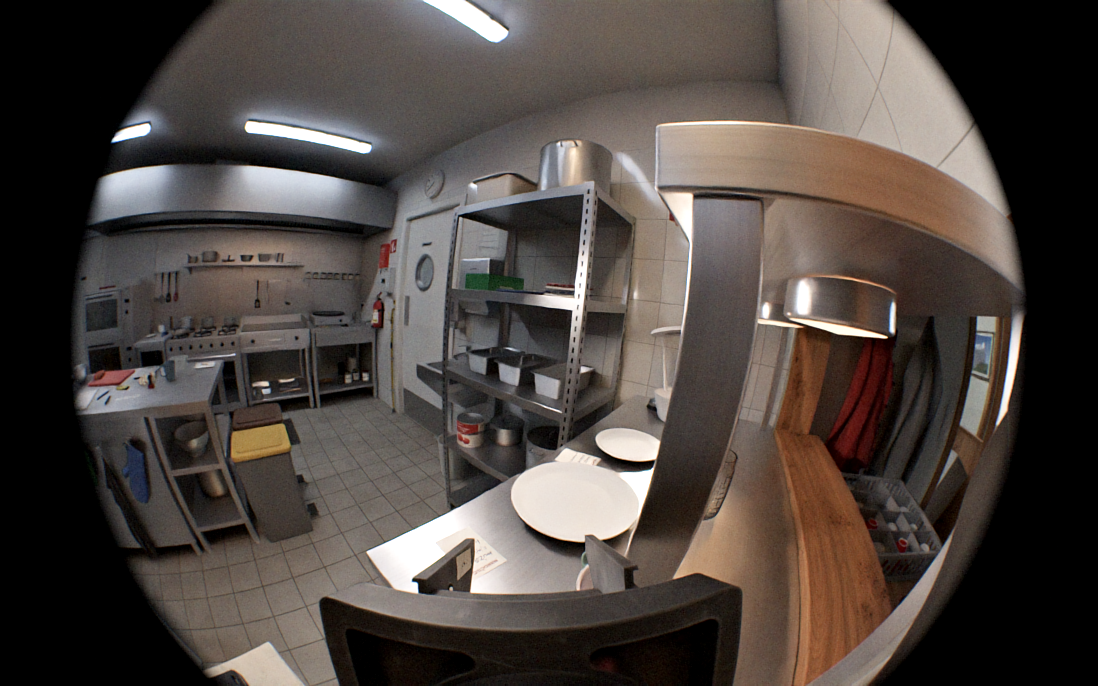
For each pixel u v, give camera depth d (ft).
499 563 1.244
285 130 3.991
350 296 10.837
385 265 9.184
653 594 0.167
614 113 4.307
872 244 0.242
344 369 10.574
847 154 0.178
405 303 8.816
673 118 3.727
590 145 3.453
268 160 5.366
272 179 5.041
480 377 4.629
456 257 6.850
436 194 7.351
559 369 4.676
